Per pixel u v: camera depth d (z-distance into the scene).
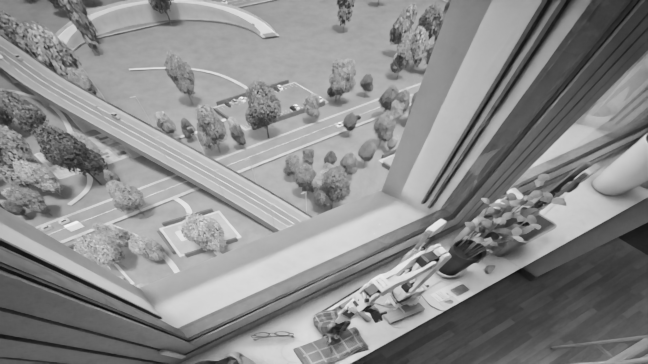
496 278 0.682
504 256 0.709
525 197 0.423
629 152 0.717
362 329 0.616
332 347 0.595
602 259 1.581
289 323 0.616
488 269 0.686
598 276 1.533
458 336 1.363
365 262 0.600
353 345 0.597
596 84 0.396
